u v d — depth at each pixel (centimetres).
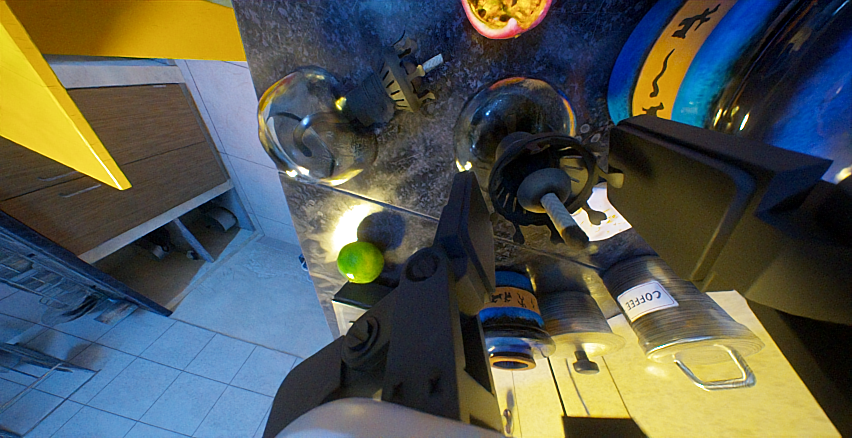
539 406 39.1
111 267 117.0
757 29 5.2
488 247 6.4
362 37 12.4
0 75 14.3
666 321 16.4
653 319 17.2
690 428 19.4
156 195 94.7
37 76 14.1
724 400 17.9
